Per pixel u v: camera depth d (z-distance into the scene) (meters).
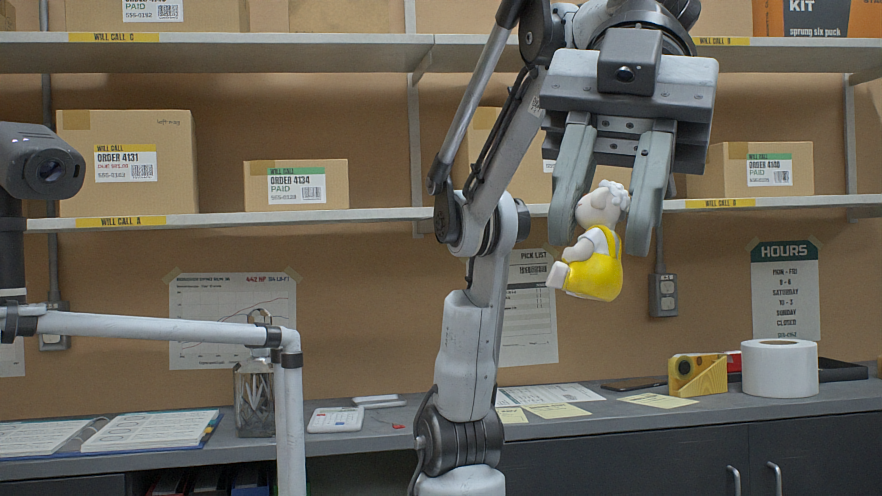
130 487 1.492
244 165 1.618
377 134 1.962
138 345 1.869
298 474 0.862
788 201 1.796
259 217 1.599
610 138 0.485
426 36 1.655
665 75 0.475
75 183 0.715
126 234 1.863
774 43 1.789
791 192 1.828
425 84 1.982
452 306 0.873
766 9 1.957
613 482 1.632
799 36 1.904
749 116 2.130
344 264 1.949
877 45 1.833
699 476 1.664
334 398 1.934
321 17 1.674
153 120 1.591
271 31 1.918
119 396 1.862
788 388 1.742
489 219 0.830
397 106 1.970
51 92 1.834
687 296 2.102
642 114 0.466
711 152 1.835
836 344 2.176
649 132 0.459
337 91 1.945
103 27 1.576
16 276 0.742
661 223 2.068
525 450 1.601
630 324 2.075
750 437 1.684
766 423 1.690
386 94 1.966
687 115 0.458
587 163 0.449
